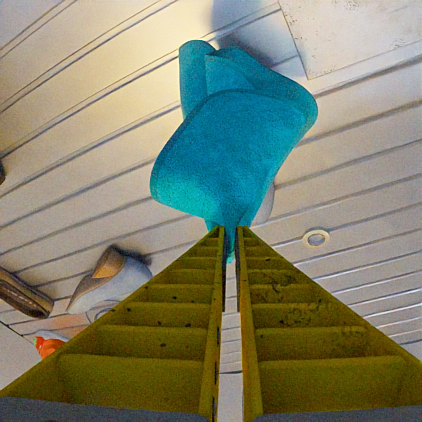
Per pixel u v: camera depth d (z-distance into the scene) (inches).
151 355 2.73
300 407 2.30
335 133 17.70
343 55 14.59
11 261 27.94
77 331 35.26
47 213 23.51
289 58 15.56
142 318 3.13
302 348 2.66
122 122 18.28
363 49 14.29
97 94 17.75
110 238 24.64
